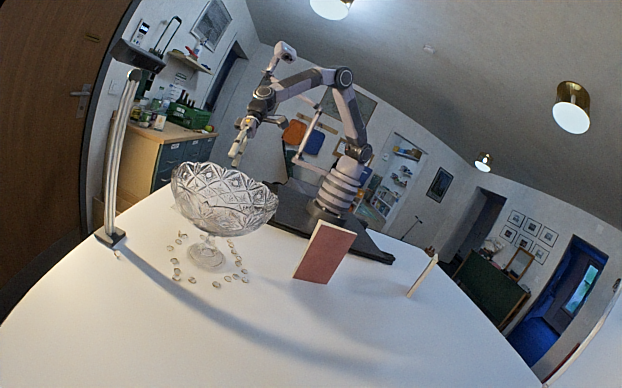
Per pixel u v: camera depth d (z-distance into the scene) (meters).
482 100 1.576
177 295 0.314
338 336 0.406
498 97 1.332
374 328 0.472
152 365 0.173
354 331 0.438
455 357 0.429
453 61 1.322
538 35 0.455
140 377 0.145
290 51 0.703
